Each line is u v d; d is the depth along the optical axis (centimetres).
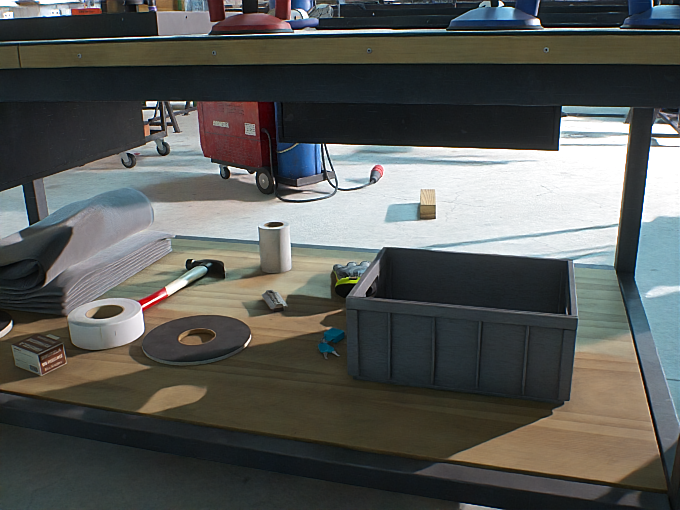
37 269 163.5
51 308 160.1
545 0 449.0
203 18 109.6
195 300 166.3
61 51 90.3
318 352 138.8
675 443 106.4
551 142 132.2
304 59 81.5
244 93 88.7
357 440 109.3
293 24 109.5
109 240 180.2
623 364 130.8
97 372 132.5
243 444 109.4
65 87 96.0
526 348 115.4
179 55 85.8
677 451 92.1
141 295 170.1
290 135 146.8
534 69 77.9
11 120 111.2
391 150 473.6
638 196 172.1
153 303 161.8
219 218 318.1
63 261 162.3
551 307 141.7
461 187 365.8
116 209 184.7
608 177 382.0
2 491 132.5
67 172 428.8
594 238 277.4
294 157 349.2
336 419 115.2
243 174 409.3
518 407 117.4
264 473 137.1
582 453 104.4
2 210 342.2
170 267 189.3
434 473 101.3
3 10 1040.2
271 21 90.9
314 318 154.8
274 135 362.9
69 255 164.2
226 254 198.9
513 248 267.6
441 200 340.5
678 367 174.0
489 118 134.0
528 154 450.3
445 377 122.4
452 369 121.5
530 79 78.4
